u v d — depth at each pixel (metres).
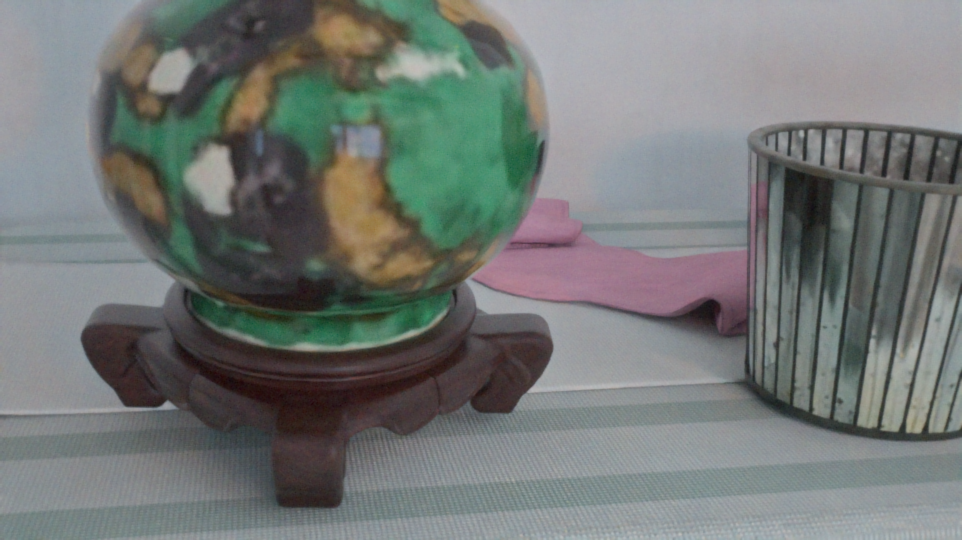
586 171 0.708
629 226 0.626
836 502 0.319
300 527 0.298
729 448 0.351
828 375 0.360
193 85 0.270
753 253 0.381
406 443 0.349
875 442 0.358
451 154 0.278
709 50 0.701
